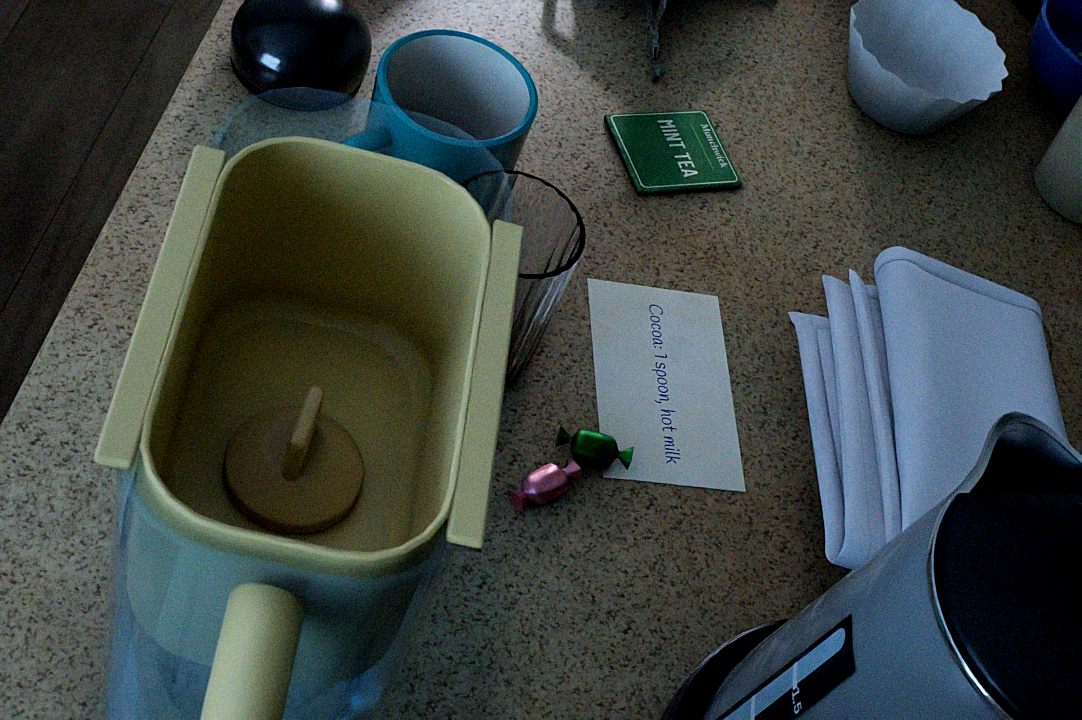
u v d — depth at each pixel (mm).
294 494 513
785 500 775
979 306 806
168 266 460
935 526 516
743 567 745
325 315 575
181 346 472
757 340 834
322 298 570
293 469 507
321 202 529
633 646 703
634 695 688
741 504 767
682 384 801
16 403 693
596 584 717
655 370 802
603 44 945
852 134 958
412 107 806
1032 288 919
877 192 932
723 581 737
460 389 471
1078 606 496
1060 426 745
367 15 905
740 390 810
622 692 688
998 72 961
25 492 668
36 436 685
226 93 838
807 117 956
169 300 453
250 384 550
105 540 665
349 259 551
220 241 519
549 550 722
